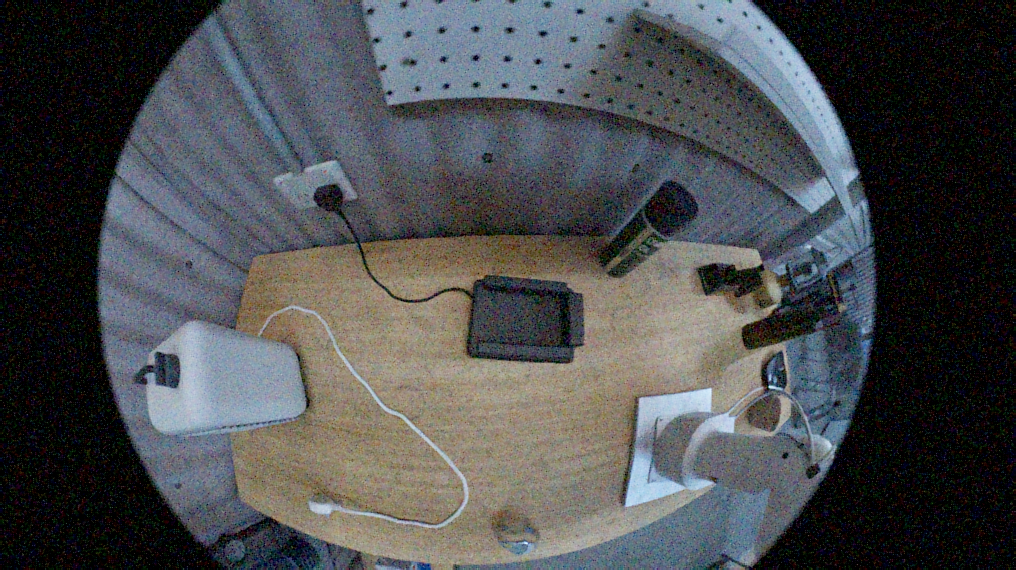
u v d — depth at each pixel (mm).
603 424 295
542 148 260
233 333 177
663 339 347
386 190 314
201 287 244
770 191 237
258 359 204
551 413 304
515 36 109
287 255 387
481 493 254
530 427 296
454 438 287
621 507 235
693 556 512
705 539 569
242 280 366
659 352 338
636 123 198
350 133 208
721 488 761
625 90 142
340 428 278
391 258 389
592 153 261
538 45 115
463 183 299
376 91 159
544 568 680
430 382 316
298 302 351
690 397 295
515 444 286
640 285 386
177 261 187
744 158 170
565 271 390
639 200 327
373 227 382
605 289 380
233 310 335
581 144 234
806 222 259
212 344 136
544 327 323
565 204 358
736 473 113
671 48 89
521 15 92
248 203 248
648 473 248
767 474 72
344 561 362
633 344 344
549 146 257
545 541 217
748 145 149
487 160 273
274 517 179
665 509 220
